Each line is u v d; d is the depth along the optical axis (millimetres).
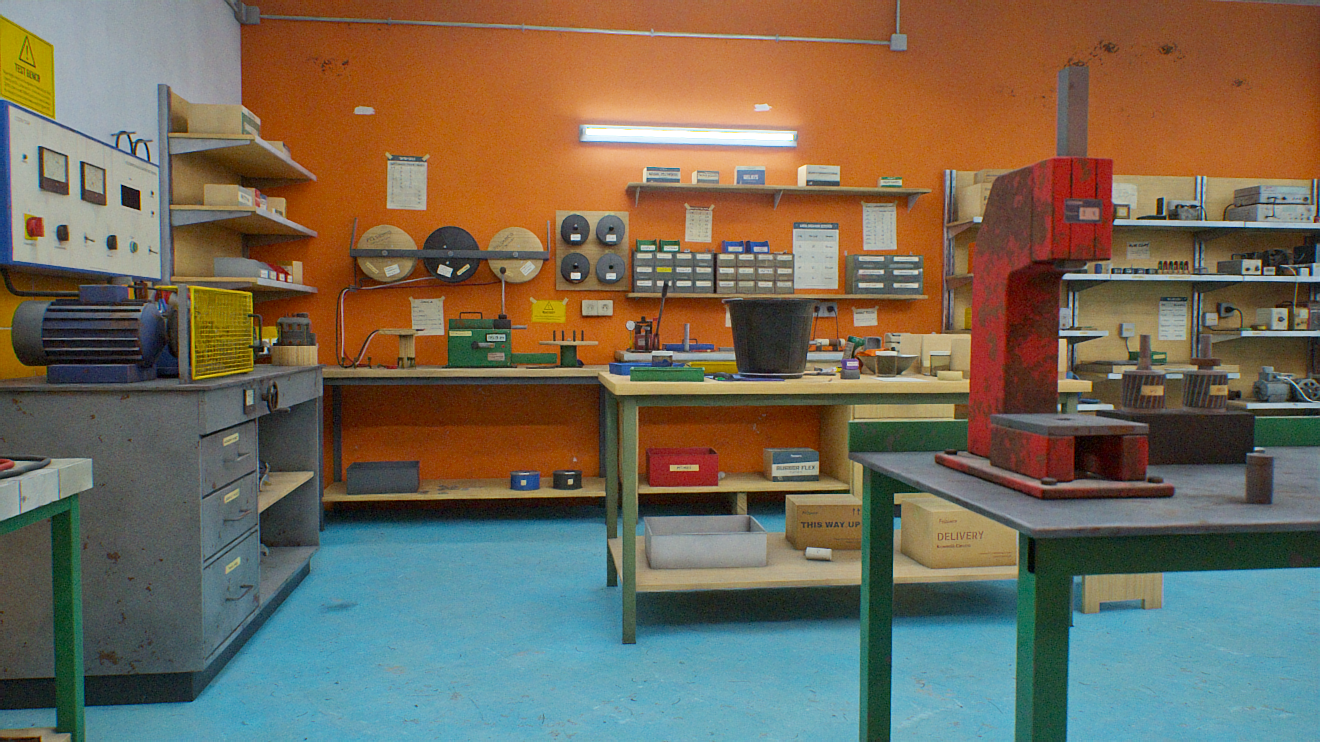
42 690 2594
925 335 3689
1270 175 6009
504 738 2419
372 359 5367
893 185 5552
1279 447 1650
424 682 2796
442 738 2418
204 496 2681
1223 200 5940
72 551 2024
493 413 5465
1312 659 3012
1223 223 5527
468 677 2837
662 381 3179
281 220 4540
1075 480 1187
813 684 2790
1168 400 5952
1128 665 2955
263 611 3337
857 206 5681
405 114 5332
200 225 4524
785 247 5637
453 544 4555
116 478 2575
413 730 2465
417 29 5320
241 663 2948
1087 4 5807
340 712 2578
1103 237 1208
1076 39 5808
